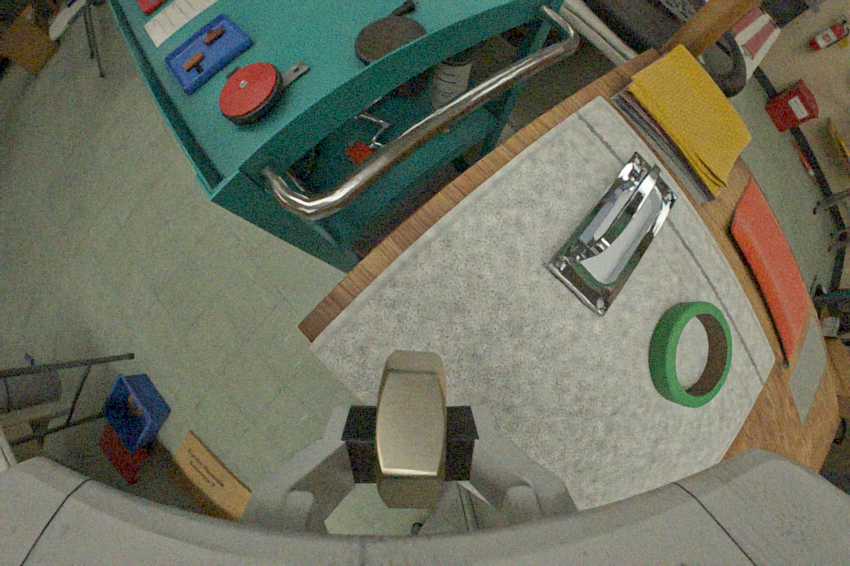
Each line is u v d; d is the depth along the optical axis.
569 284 0.210
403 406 0.060
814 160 1.688
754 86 1.617
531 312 0.219
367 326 0.195
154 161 0.790
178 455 0.773
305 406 0.930
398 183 0.537
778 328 0.284
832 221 1.828
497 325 0.213
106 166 0.710
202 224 0.857
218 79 0.205
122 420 0.669
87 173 0.672
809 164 1.758
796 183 1.646
